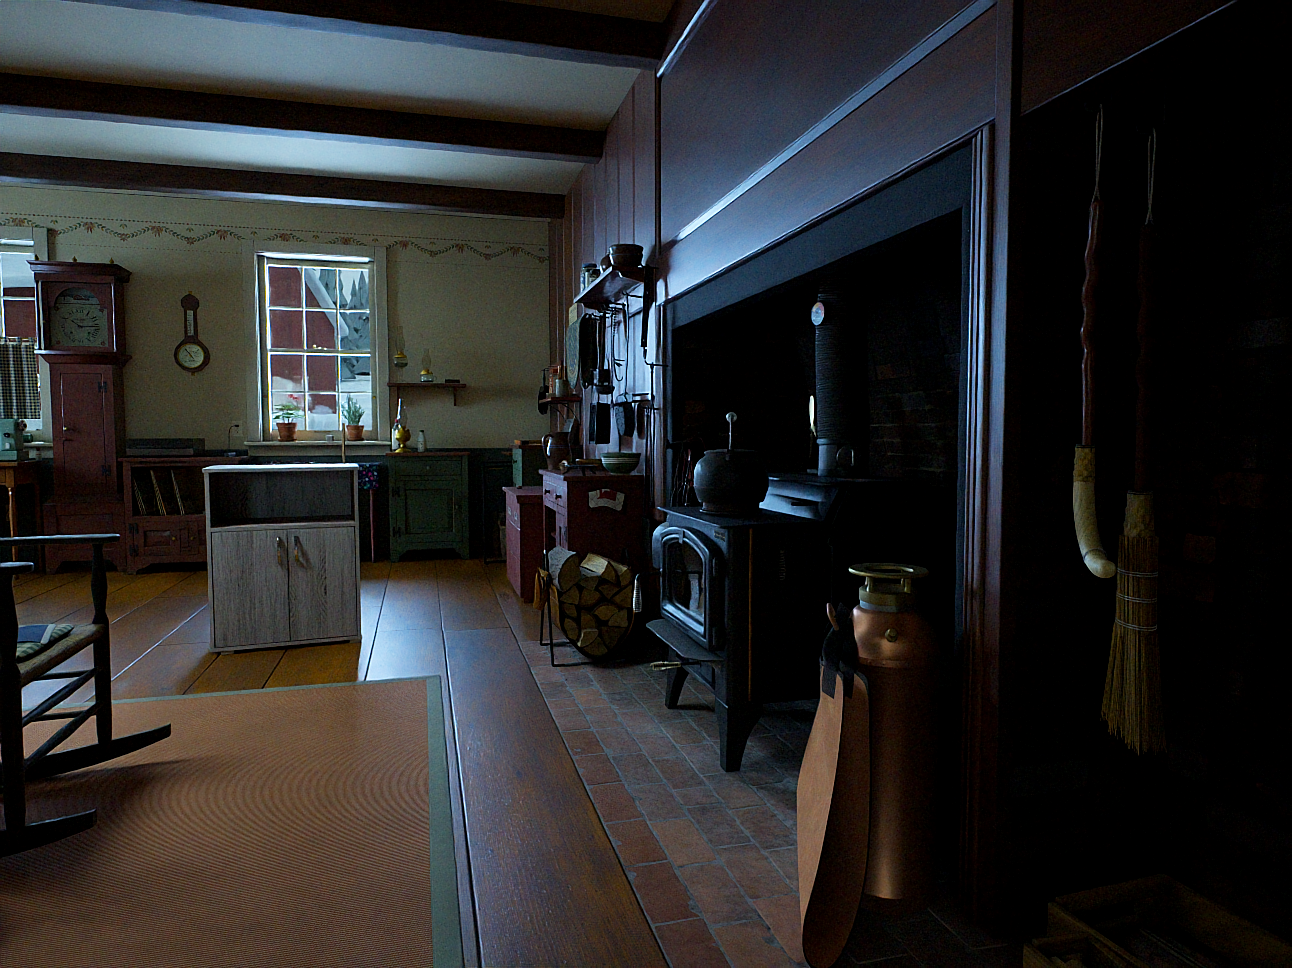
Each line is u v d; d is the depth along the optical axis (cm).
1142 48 125.6
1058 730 152.1
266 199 594.2
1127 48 127.3
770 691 228.5
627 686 304.2
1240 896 135.7
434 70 385.3
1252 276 131.5
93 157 504.4
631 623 332.5
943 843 179.5
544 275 660.8
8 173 495.3
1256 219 130.9
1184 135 142.9
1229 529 136.3
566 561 325.8
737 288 271.5
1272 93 128.8
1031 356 146.1
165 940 150.4
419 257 634.6
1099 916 157.1
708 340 348.4
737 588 224.5
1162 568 148.7
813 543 229.4
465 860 179.7
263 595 353.7
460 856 181.4
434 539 609.6
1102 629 153.8
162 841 187.2
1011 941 150.6
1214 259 137.9
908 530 237.3
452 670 325.3
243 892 166.2
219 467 356.1
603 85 402.5
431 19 317.5
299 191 538.3
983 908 153.1
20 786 176.1
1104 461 151.7
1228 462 136.3
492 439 657.3
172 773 225.0
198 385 598.9
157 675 319.4
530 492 470.2
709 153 292.3
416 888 167.5
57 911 159.7
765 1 243.5
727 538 223.9
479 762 233.5
